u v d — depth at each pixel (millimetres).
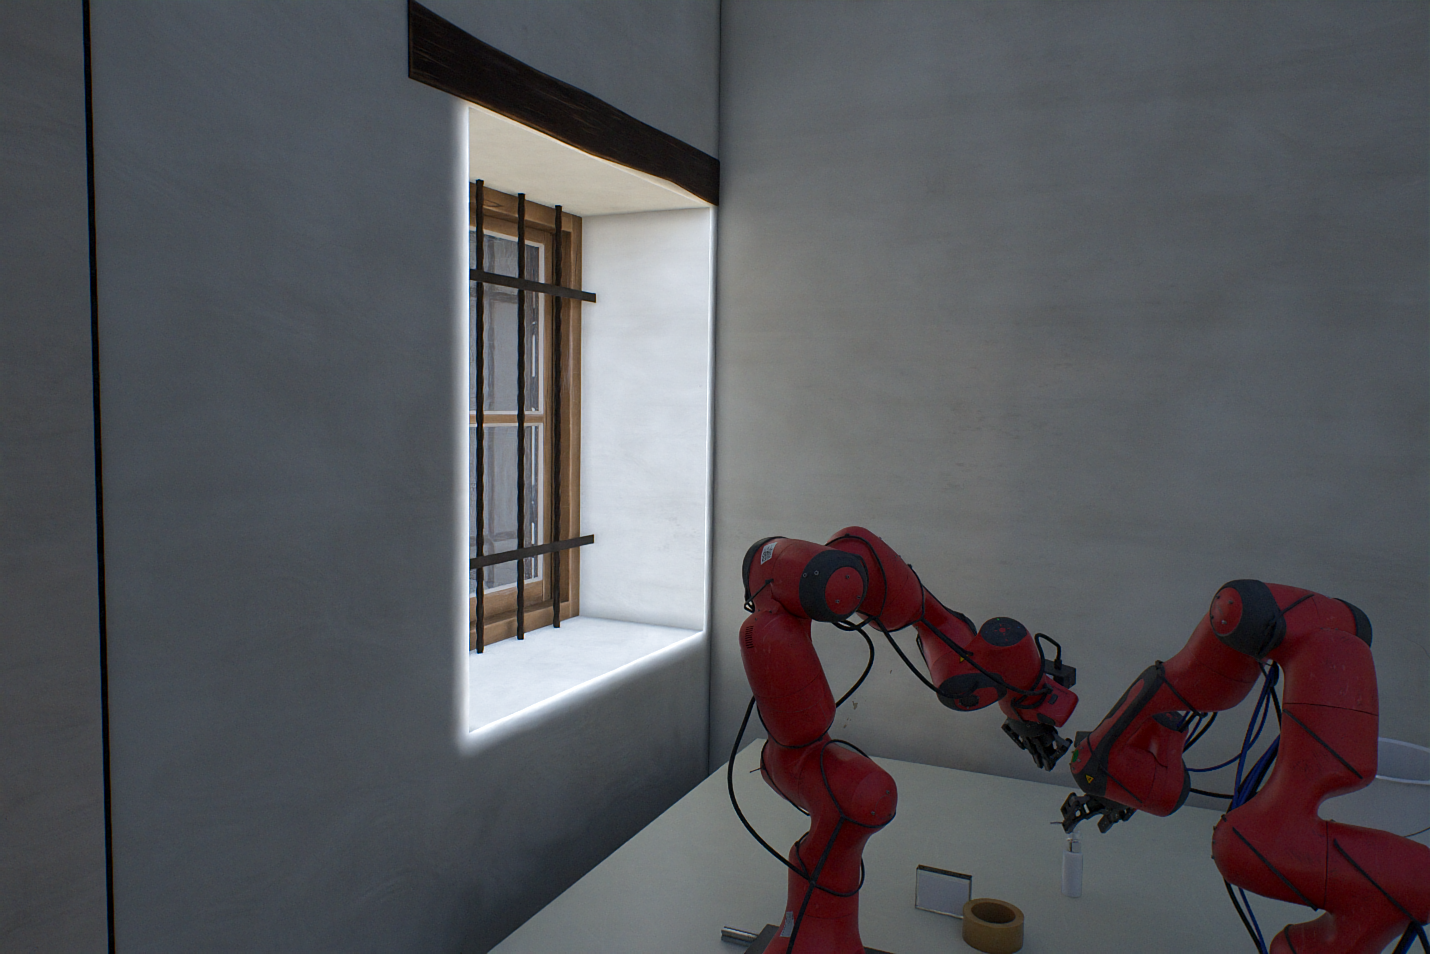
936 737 2733
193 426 1440
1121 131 2452
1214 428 2402
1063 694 1678
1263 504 2366
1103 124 2468
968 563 2671
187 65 1406
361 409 1721
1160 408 2450
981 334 2624
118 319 1335
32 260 1226
